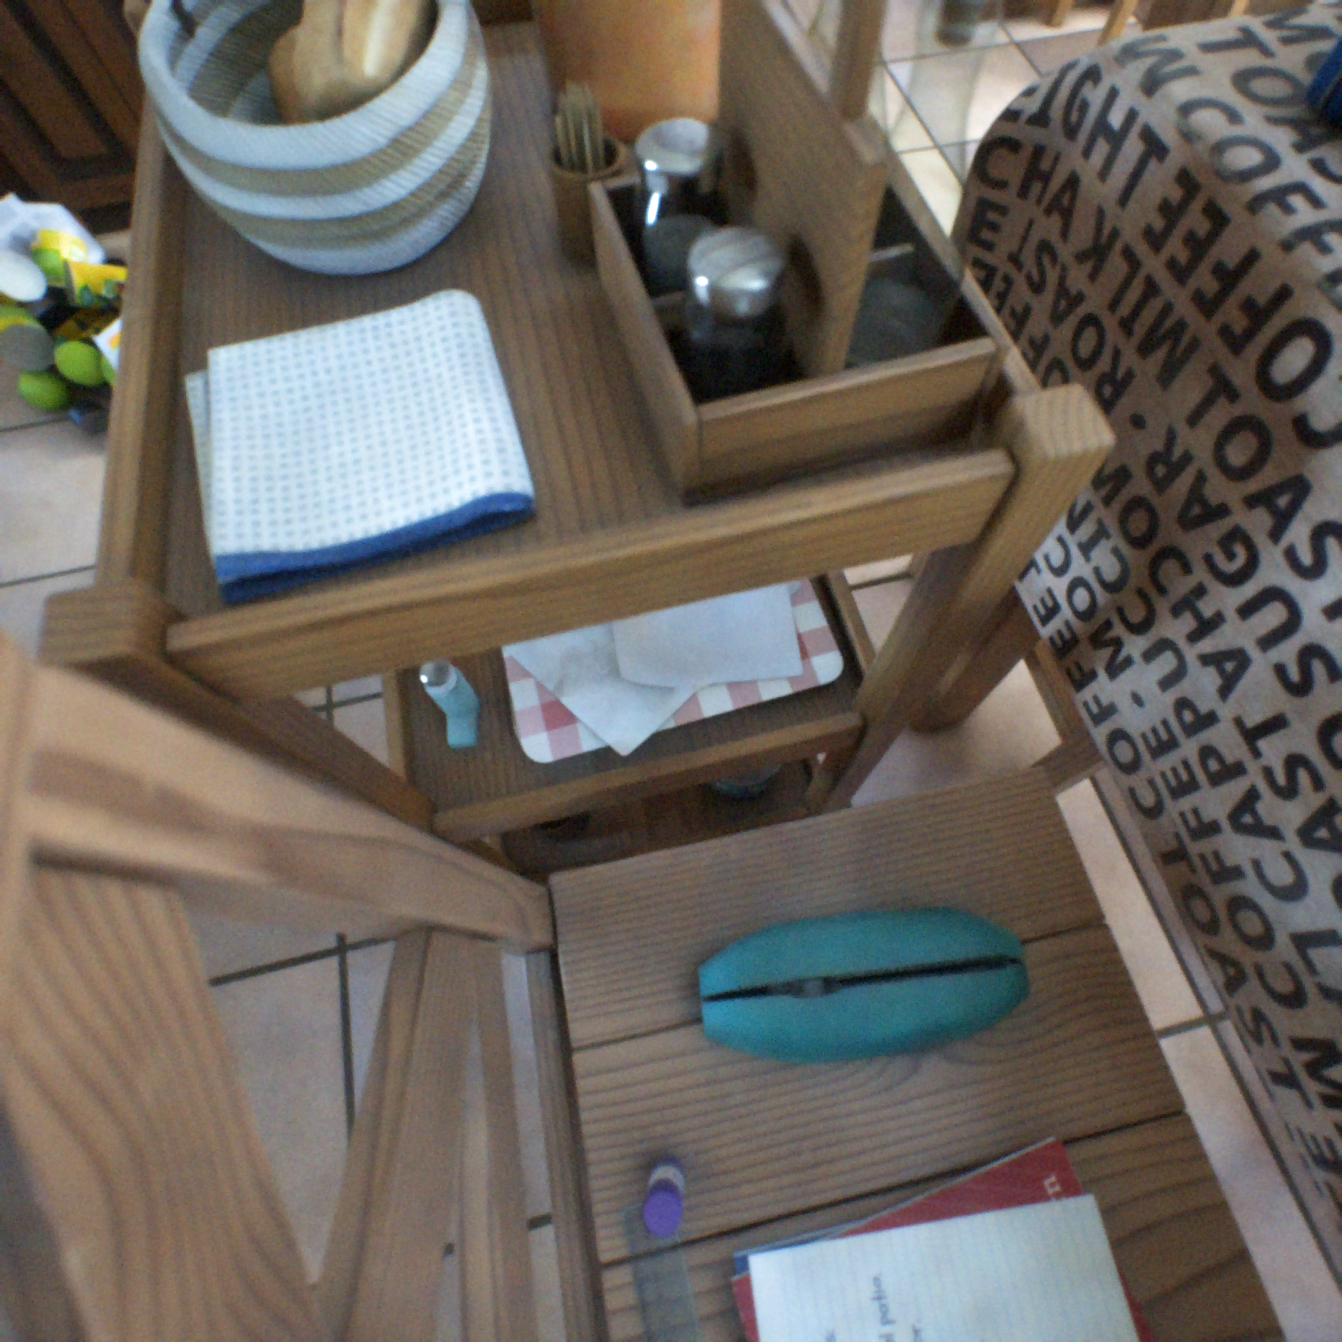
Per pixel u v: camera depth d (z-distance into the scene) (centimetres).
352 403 32.6
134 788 17.2
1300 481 33.3
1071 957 49.7
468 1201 33.1
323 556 29.3
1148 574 44.1
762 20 24.4
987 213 48.6
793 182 25.5
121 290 129.8
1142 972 90.5
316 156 30.4
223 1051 19.3
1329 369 31.0
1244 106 35.2
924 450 32.6
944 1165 44.8
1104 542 47.2
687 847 53.1
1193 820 45.0
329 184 31.1
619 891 51.8
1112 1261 41.5
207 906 21.9
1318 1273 78.0
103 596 25.7
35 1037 14.6
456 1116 31.3
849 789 73.4
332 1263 23.2
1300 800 37.0
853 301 24.9
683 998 48.9
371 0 32.5
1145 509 43.0
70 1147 14.7
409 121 31.7
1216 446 37.2
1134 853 96.5
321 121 32.7
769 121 26.0
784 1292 41.0
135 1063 16.6
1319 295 30.9
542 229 39.1
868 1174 44.7
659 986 49.2
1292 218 31.9
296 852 23.1
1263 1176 81.6
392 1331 23.4
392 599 27.2
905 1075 46.9
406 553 30.3
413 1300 24.9
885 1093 46.5
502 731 59.0
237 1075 19.6
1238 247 33.7
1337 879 35.9
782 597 61.8
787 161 25.5
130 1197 15.8
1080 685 53.7
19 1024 14.3
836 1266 41.5
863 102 20.9
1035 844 52.9
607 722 57.2
